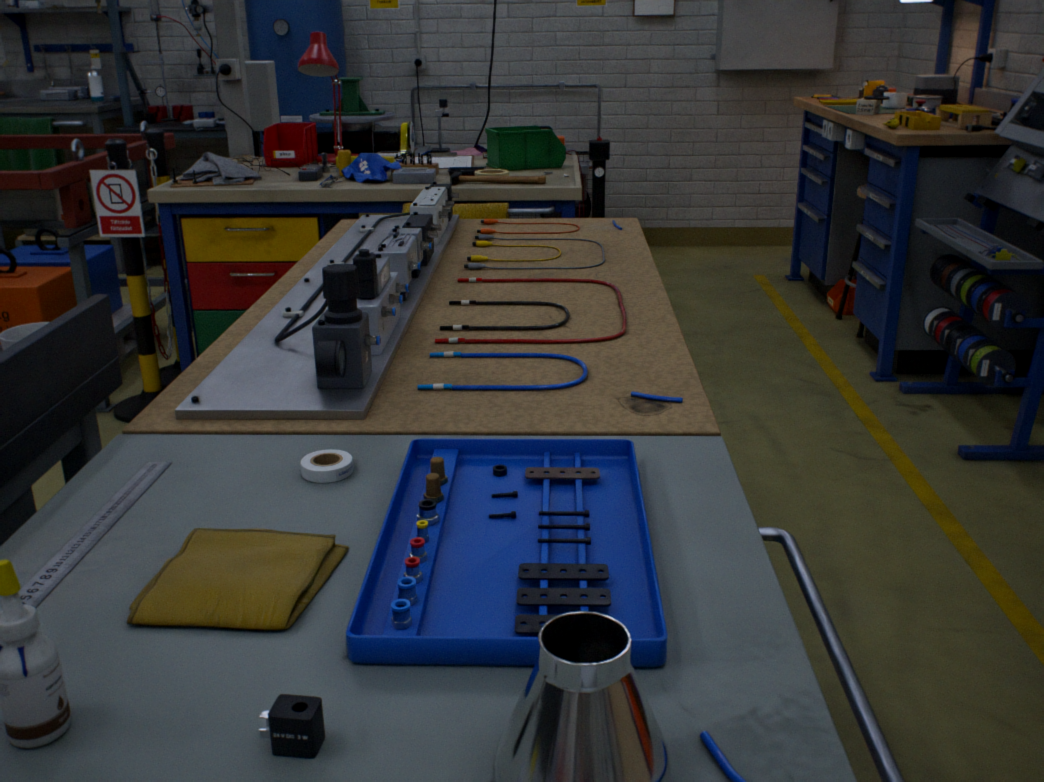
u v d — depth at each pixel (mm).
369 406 1135
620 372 1242
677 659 690
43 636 612
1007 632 2219
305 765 597
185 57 5654
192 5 5060
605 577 767
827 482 2934
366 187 3101
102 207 3247
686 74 5585
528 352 1319
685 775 585
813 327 4366
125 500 926
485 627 722
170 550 840
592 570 777
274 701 653
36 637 605
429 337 1386
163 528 877
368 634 716
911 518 2720
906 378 3750
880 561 2510
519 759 548
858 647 2173
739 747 607
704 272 5310
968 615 2283
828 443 3197
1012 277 3635
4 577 585
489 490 930
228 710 645
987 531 2647
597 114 5679
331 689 664
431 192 1976
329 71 3408
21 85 5727
